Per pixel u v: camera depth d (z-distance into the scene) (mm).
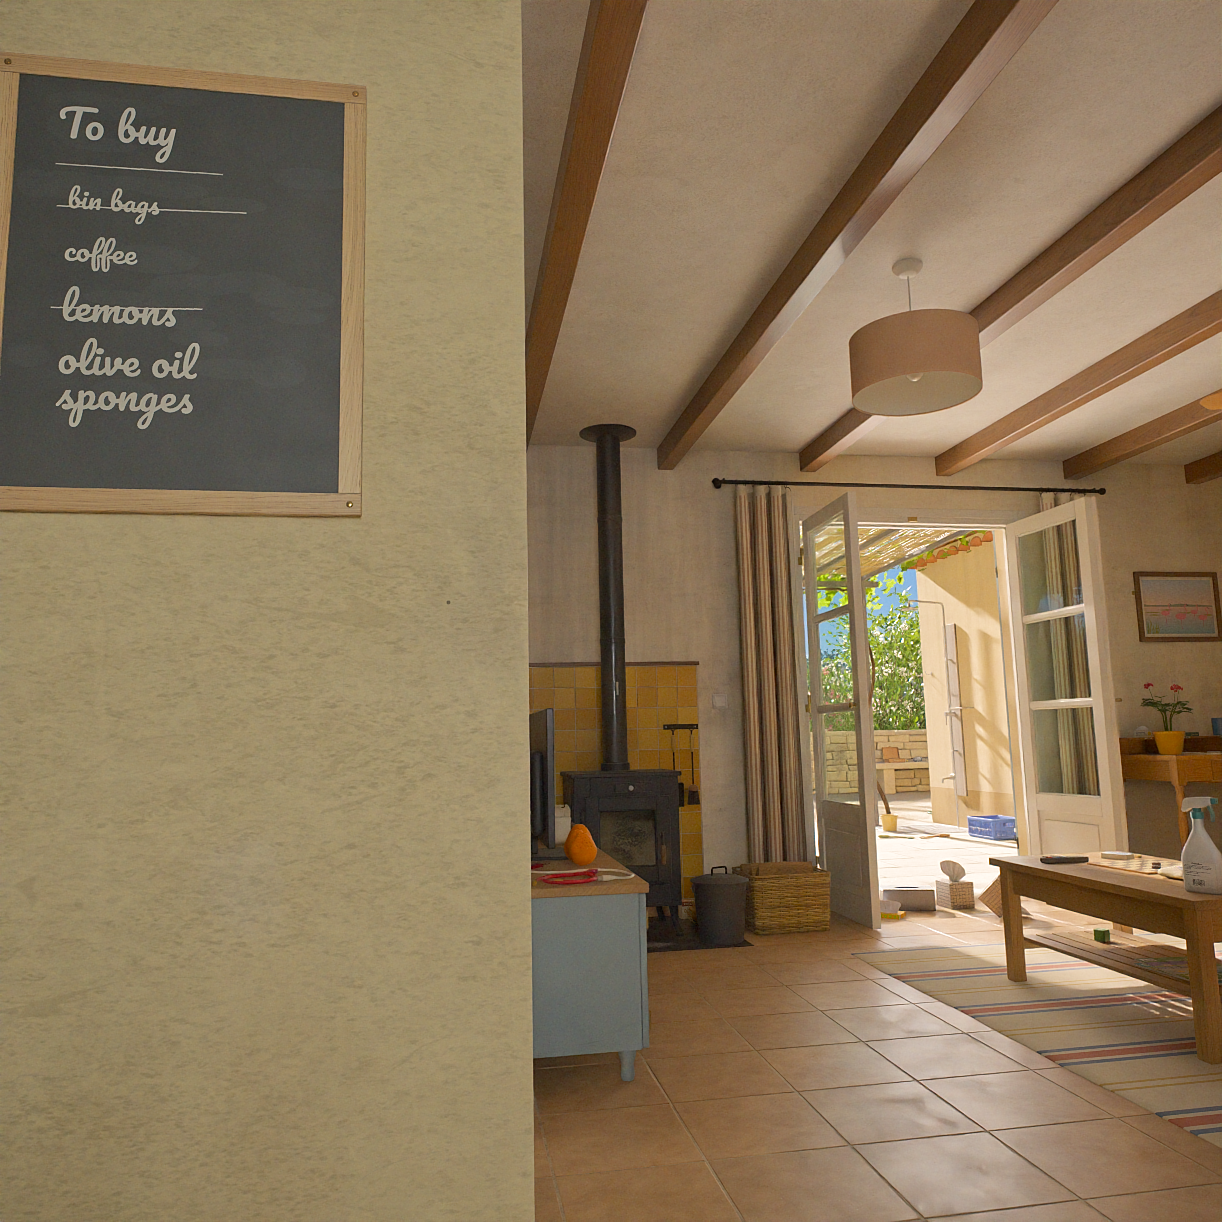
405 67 1305
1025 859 3463
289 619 1179
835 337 3806
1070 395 4300
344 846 1154
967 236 3052
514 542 1241
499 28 1338
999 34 2005
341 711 1175
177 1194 1073
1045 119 2475
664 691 5020
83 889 1098
